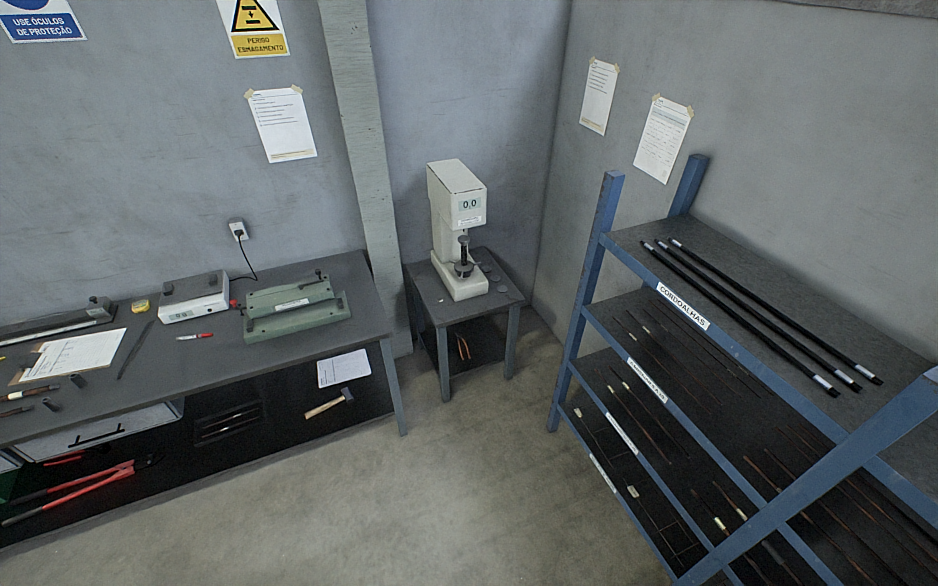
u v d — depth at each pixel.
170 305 1.777
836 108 1.104
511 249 2.779
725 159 1.432
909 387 0.745
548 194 2.571
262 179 1.865
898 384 0.978
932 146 0.955
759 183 1.345
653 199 1.784
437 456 2.264
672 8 1.470
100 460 2.012
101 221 1.712
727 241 1.447
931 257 1.005
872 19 0.993
